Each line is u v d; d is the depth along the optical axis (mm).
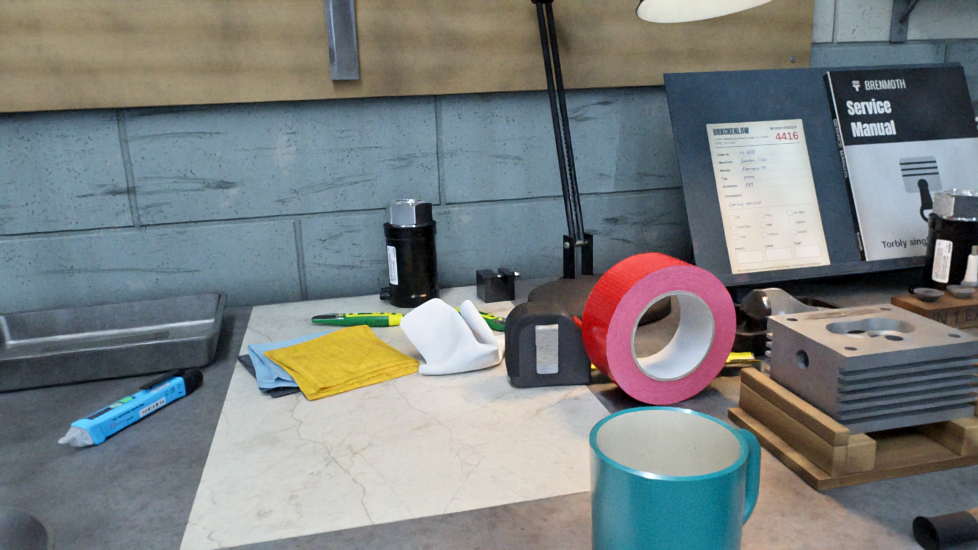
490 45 981
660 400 649
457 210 1044
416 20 954
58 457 599
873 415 520
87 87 892
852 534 460
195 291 994
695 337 669
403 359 766
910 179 988
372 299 1005
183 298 911
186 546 473
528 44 991
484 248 1065
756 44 1060
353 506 510
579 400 665
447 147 1019
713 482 352
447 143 1018
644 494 357
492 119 1023
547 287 944
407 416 646
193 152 952
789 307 760
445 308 764
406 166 1014
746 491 435
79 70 886
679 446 427
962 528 437
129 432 638
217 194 970
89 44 881
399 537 475
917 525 449
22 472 577
